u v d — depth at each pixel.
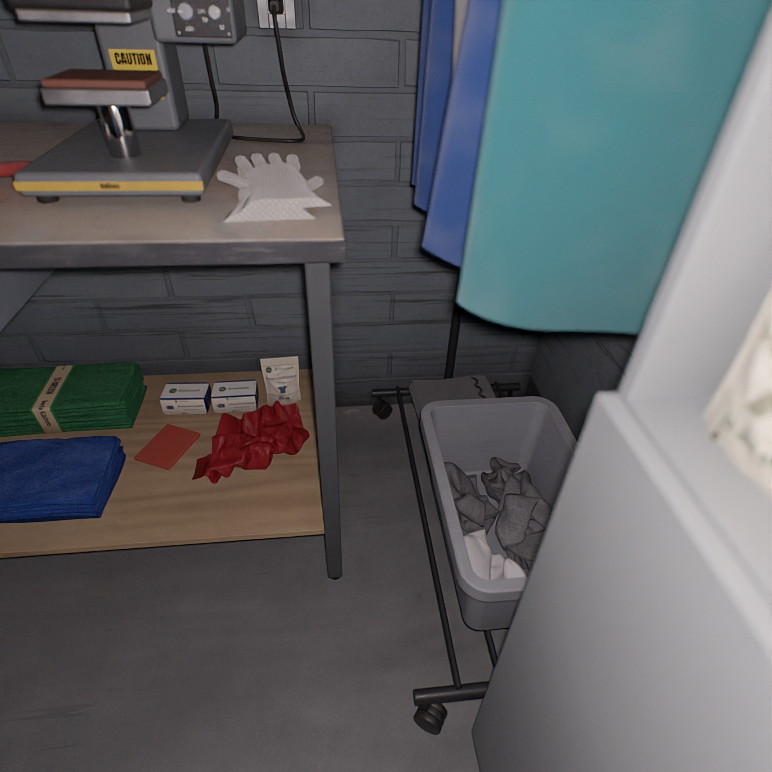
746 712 0.286
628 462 0.390
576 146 0.462
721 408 0.383
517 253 0.523
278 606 1.168
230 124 0.980
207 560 1.254
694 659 0.327
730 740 0.299
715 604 0.306
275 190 0.730
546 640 0.564
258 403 1.428
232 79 1.102
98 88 0.682
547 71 0.425
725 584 0.298
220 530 1.099
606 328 0.597
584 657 0.476
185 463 1.246
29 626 1.115
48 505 1.075
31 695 1.010
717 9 0.404
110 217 0.699
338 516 1.071
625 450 0.394
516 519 1.088
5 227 0.661
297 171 0.816
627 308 0.577
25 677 1.035
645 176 0.478
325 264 0.717
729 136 0.305
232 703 1.010
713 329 0.385
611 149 0.462
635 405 0.419
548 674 0.562
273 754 0.946
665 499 0.348
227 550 1.278
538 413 1.236
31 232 0.651
